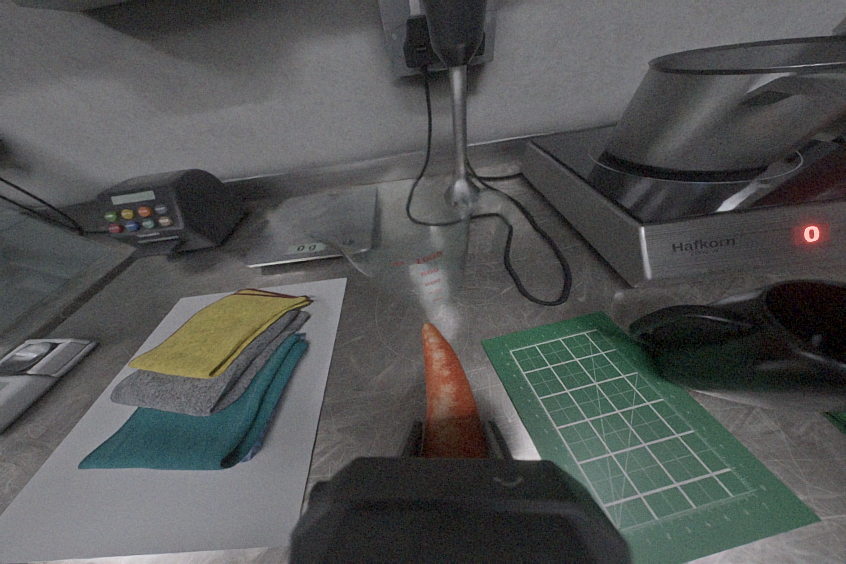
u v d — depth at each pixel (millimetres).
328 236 337
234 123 380
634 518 129
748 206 199
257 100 355
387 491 82
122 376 235
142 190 327
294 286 297
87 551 148
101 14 267
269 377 191
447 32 201
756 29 330
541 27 309
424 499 78
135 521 156
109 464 159
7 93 322
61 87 321
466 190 365
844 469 134
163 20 275
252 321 230
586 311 223
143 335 272
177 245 343
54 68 304
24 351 248
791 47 228
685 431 152
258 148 420
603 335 202
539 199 370
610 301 228
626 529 127
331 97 359
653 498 133
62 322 324
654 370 179
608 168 275
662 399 165
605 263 262
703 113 200
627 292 232
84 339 260
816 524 122
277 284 305
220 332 220
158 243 351
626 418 160
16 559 150
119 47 292
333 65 325
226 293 304
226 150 419
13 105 335
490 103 387
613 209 229
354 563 60
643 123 237
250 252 333
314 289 289
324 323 250
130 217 328
